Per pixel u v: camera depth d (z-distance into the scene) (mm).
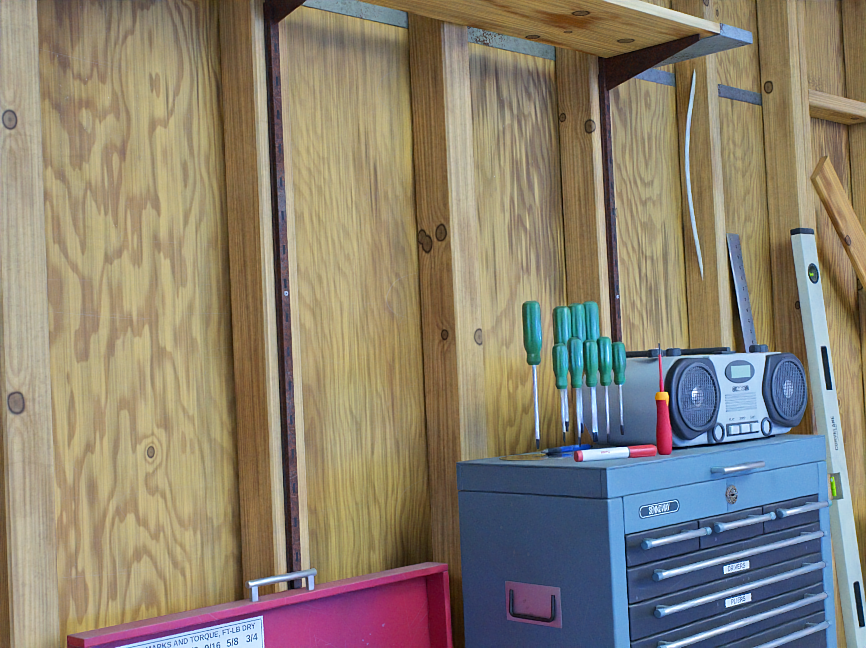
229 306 1878
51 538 1559
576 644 1793
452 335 2102
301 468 1845
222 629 1697
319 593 1769
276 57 1840
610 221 2396
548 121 2438
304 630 1796
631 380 2016
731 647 1946
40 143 1580
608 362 1931
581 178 2414
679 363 1971
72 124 1711
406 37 2176
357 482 2037
